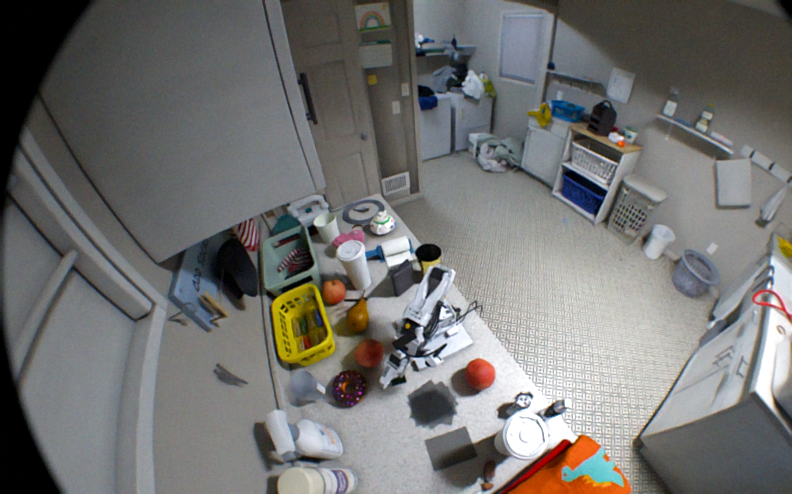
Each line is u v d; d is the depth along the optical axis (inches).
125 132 6.43
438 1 106.85
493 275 81.60
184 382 10.07
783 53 21.01
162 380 8.47
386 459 19.87
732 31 30.35
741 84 36.66
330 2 44.06
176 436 7.60
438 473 19.00
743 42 29.44
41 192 2.88
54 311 3.52
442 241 93.29
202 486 7.27
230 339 17.46
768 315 25.96
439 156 145.95
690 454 29.41
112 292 6.28
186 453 7.60
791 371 15.15
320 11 44.70
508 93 126.15
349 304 32.00
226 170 10.84
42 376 2.43
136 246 9.51
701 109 51.99
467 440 20.98
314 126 66.05
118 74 4.80
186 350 11.44
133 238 9.35
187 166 9.41
